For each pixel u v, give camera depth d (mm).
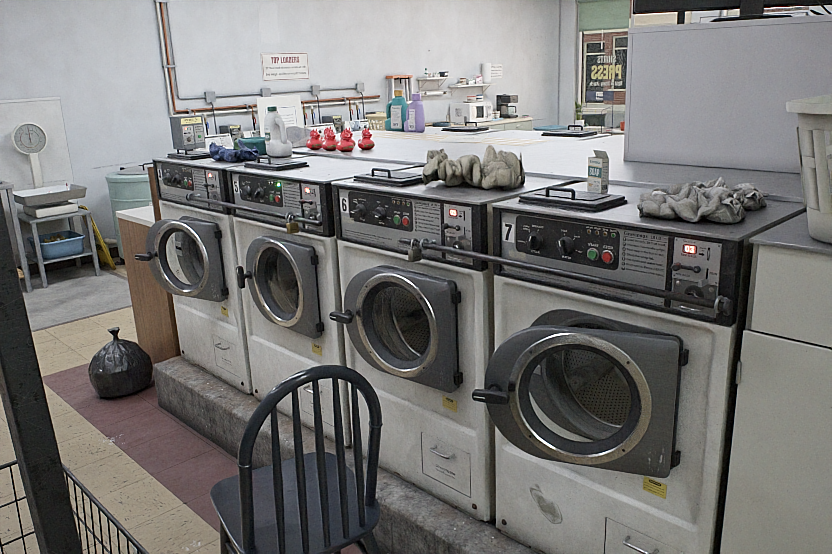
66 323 5004
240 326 3100
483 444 2147
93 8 6292
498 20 10082
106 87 6496
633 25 10305
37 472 676
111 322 4988
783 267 1402
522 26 10474
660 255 1589
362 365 2528
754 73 2128
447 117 9681
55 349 4519
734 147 2222
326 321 2629
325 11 8020
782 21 2040
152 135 6881
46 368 4221
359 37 8420
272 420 1663
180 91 6999
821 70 1996
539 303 1883
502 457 2100
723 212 1544
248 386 3181
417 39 9070
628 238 1637
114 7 6417
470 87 9922
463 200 1969
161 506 2808
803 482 1467
